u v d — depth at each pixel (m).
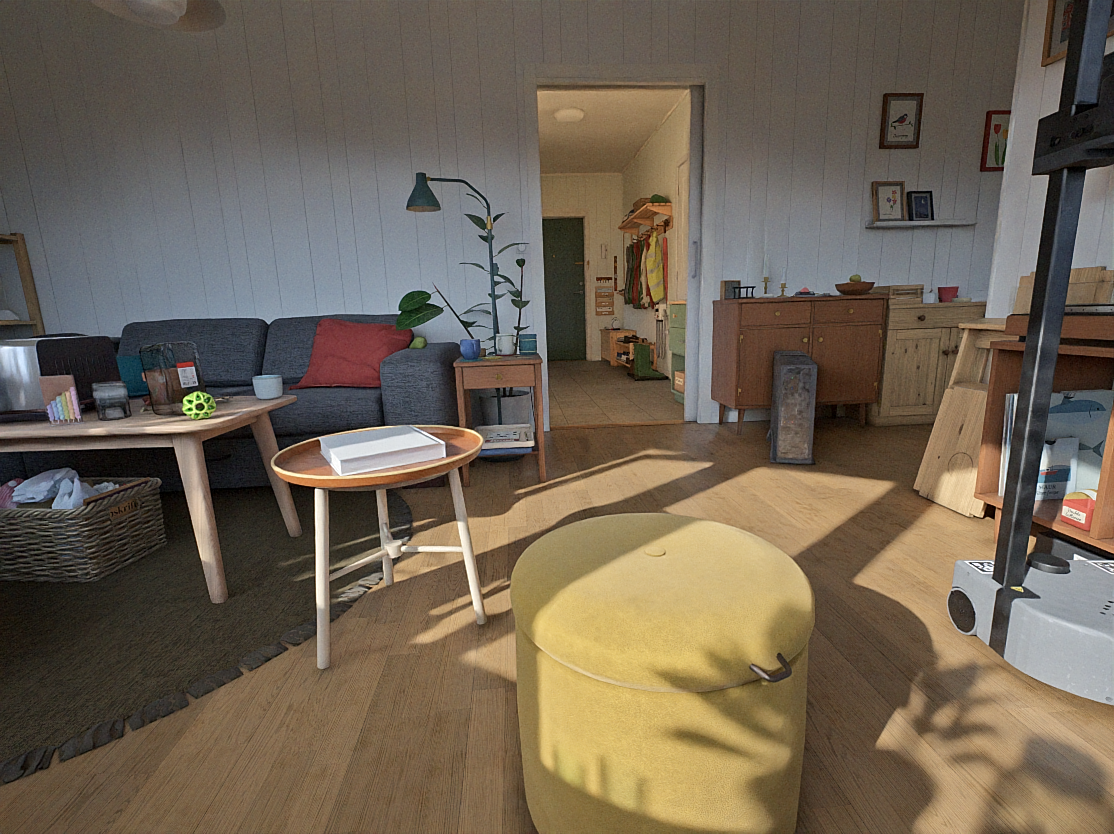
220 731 0.988
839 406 3.503
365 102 2.924
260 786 0.869
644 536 0.815
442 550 1.254
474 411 3.311
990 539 1.665
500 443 2.262
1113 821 0.765
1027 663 1.028
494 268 2.616
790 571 0.720
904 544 1.650
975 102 3.201
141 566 1.664
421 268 3.119
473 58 2.926
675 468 2.504
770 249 3.270
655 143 5.754
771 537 1.731
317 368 2.497
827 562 1.552
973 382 2.000
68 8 2.724
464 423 2.280
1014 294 1.942
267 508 2.140
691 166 3.175
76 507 1.567
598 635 0.600
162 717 1.028
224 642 1.256
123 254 2.970
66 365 1.490
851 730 0.942
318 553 1.108
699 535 0.815
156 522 1.777
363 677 1.123
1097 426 1.580
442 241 3.099
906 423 3.217
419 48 2.894
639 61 3.000
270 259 3.040
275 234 3.016
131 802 0.847
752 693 0.591
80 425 1.365
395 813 0.814
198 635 1.287
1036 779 0.835
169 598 1.465
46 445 1.399
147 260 2.986
